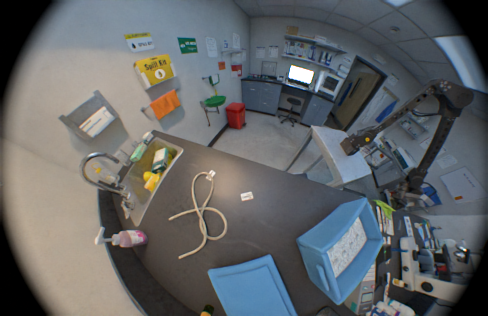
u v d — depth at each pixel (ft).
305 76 4.228
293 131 6.148
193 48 1.474
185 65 1.702
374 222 0.300
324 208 0.804
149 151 1.462
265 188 0.986
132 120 1.131
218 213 0.815
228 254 0.598
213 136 5.162
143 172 1.376
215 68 2.882
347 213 0.498
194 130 3.588
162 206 0.800
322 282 0.197
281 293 0.270
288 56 3.533
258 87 5.408
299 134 5.988
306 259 0.459
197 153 1.262
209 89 3.310
